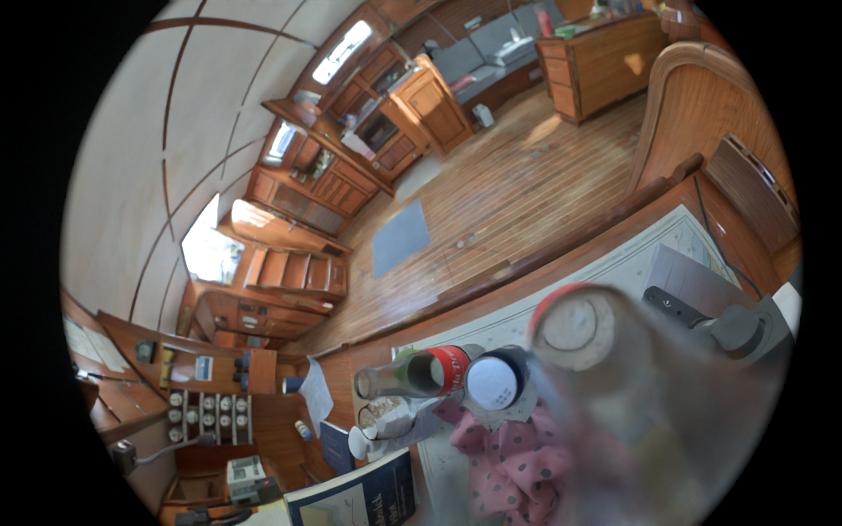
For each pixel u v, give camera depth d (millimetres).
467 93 1484
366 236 2471
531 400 194
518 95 1531
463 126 1654
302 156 2142
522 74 1308
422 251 1643
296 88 1201
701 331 64
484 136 1656
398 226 2024
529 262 240
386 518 149
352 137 1753
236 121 785
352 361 457
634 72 471
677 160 133
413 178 2208
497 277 264
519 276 260
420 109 1435
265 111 1087
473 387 146
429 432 235
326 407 475
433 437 251
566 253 230
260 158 1666
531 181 1171
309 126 1385
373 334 397
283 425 522
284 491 211
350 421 387
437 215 1680
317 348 2464
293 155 1998
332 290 2142
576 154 984
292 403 615
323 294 2089
